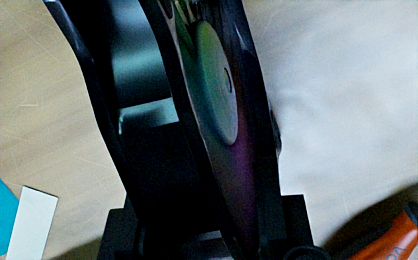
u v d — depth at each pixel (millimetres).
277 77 266
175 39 141
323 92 267
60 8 135
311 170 287
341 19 251
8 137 297
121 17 150
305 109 272
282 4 250
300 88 267
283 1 250
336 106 270
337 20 251
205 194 154
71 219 317
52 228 321
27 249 329
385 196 289
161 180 153
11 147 300
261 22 255
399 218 278
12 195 313
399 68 258
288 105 272
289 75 265
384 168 282
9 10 265
